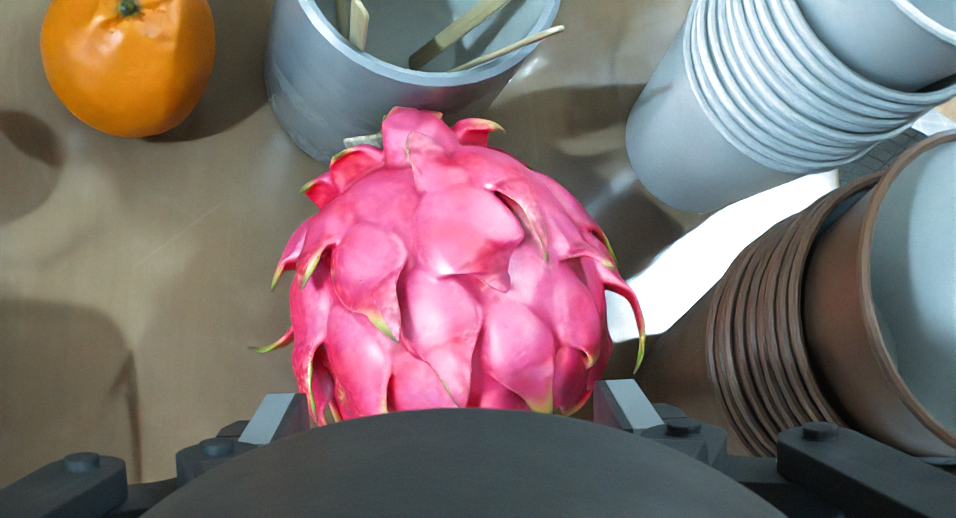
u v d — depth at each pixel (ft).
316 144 1.325
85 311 1.278
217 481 0.263
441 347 1.013
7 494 0.501
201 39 1.251
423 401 1.031
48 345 1.260
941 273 1.101
